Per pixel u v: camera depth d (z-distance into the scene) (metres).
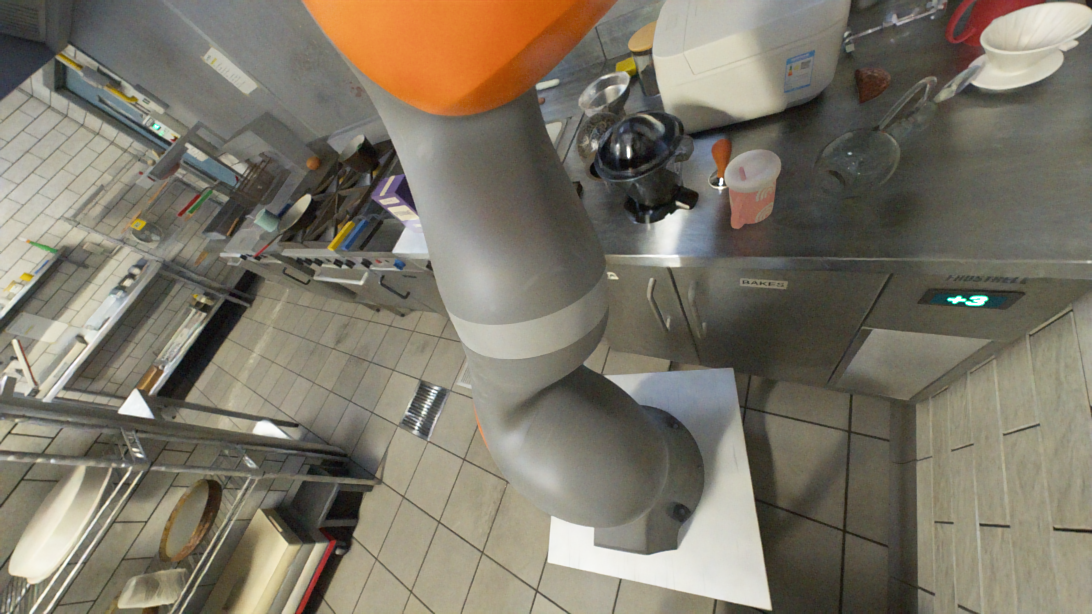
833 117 0.649
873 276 0.562
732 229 0.642
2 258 3.127
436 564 1.575
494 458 0.392
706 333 0.982
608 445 0.332
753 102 0.679
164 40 1.823
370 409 2.284
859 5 0.718
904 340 0.713
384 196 1.040
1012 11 0.530
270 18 1.462
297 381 2.891
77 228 3.439
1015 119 0.507
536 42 0.124
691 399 0.708
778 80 0.634
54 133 3.275
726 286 0.733
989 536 0.610
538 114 0.241
